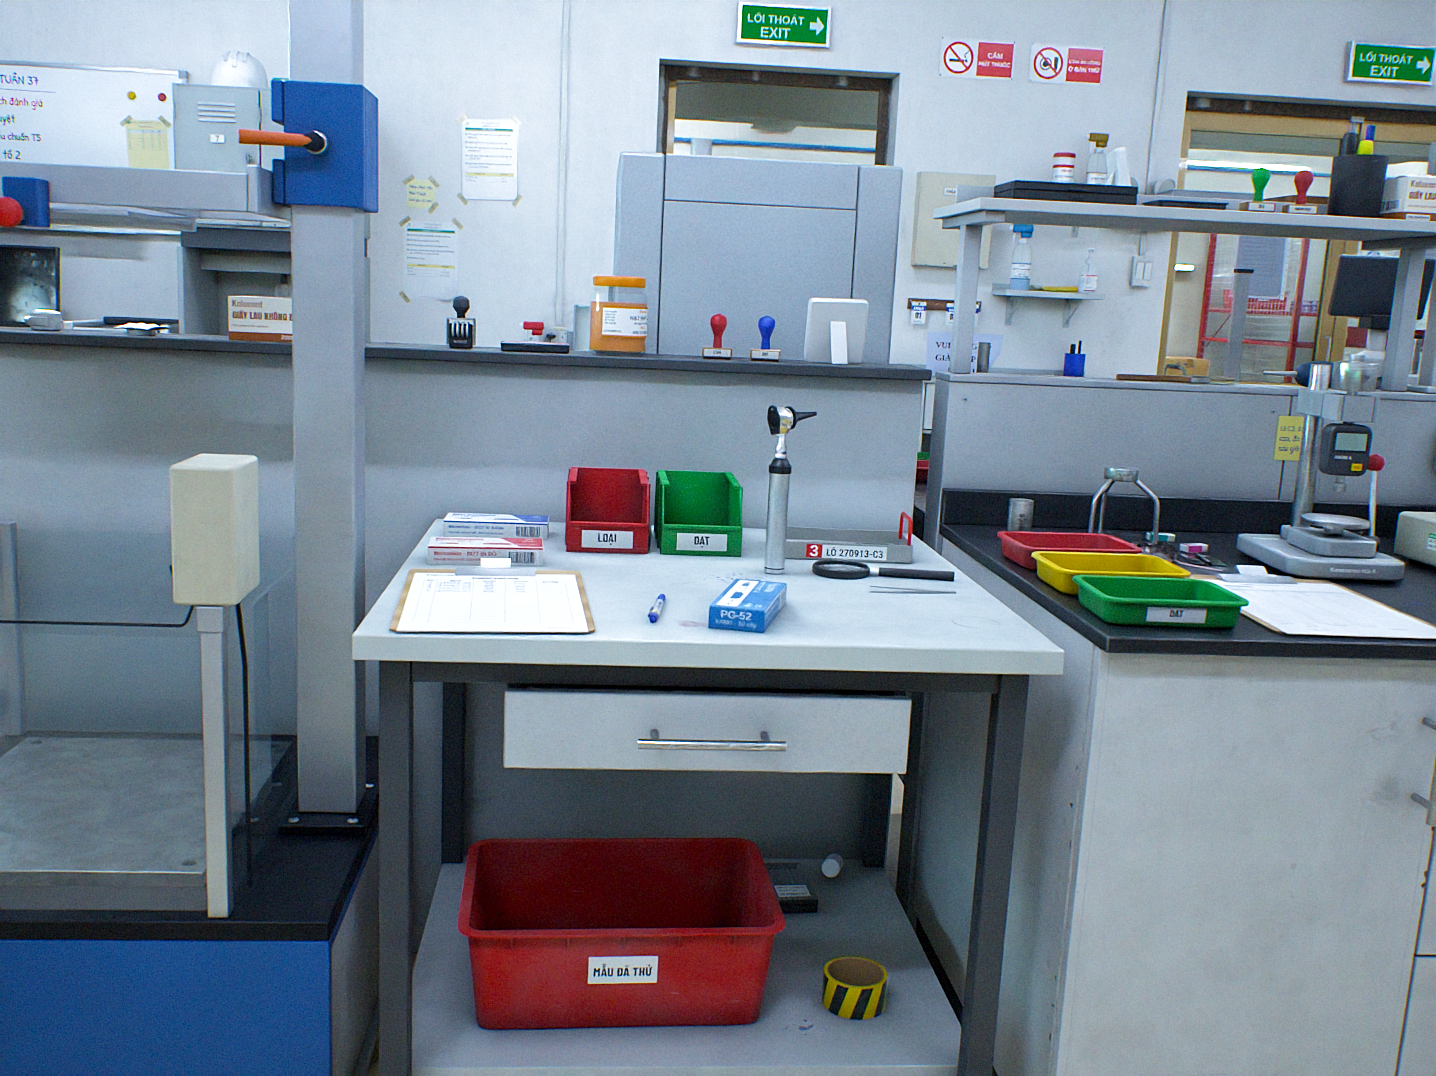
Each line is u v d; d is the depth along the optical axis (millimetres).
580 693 1486
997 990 1613
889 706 1516
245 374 2077
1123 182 2196
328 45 1628
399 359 2092
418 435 2116
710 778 2265
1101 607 1540
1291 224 2063
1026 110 5124
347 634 1770
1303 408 1961
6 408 2059
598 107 4998
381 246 5033
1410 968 1619
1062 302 5278
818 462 2175
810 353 2179
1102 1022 1600
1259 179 2085
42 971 1523
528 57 4945
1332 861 1583
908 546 1933
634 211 2262
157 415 2078
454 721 2146
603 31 4948
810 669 1464
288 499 2119
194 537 1448
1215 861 1571
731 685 1517
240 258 4787
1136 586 1636
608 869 1949
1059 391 2184
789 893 2084
